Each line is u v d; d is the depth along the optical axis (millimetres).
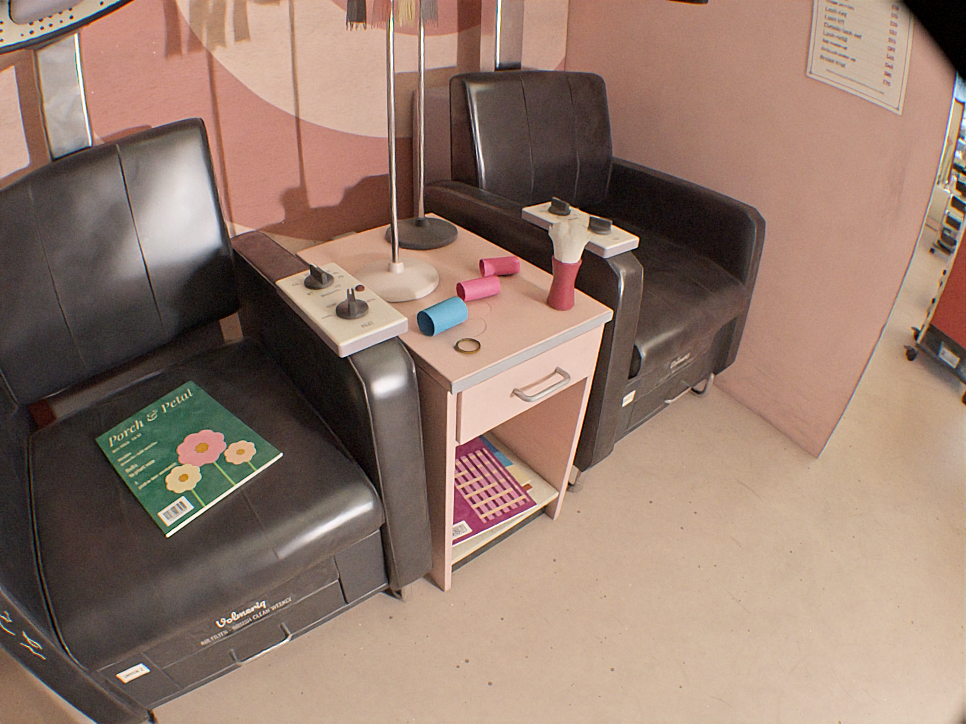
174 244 832
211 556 629
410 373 682
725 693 875
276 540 662
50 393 807
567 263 794
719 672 913
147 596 576
